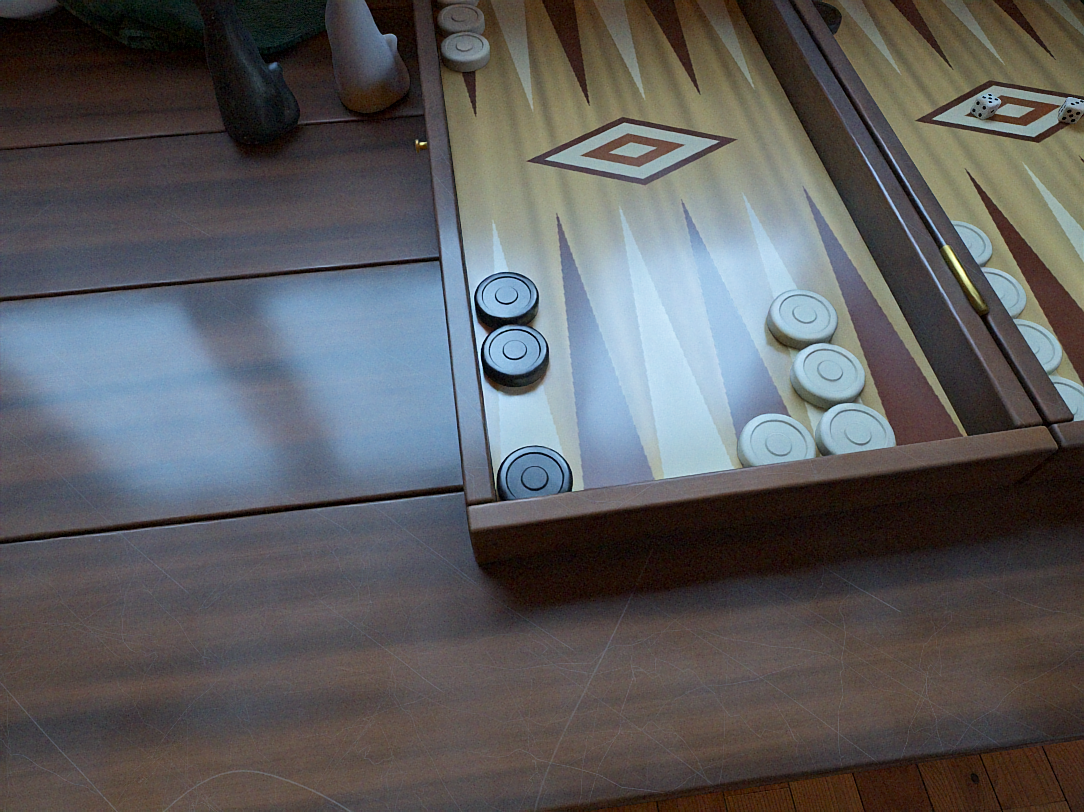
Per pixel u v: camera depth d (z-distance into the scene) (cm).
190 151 44.3
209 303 37.9
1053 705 27.4
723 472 28.6
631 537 30.3
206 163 43.7
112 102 46.8
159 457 33.1
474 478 28.5
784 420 32.3
